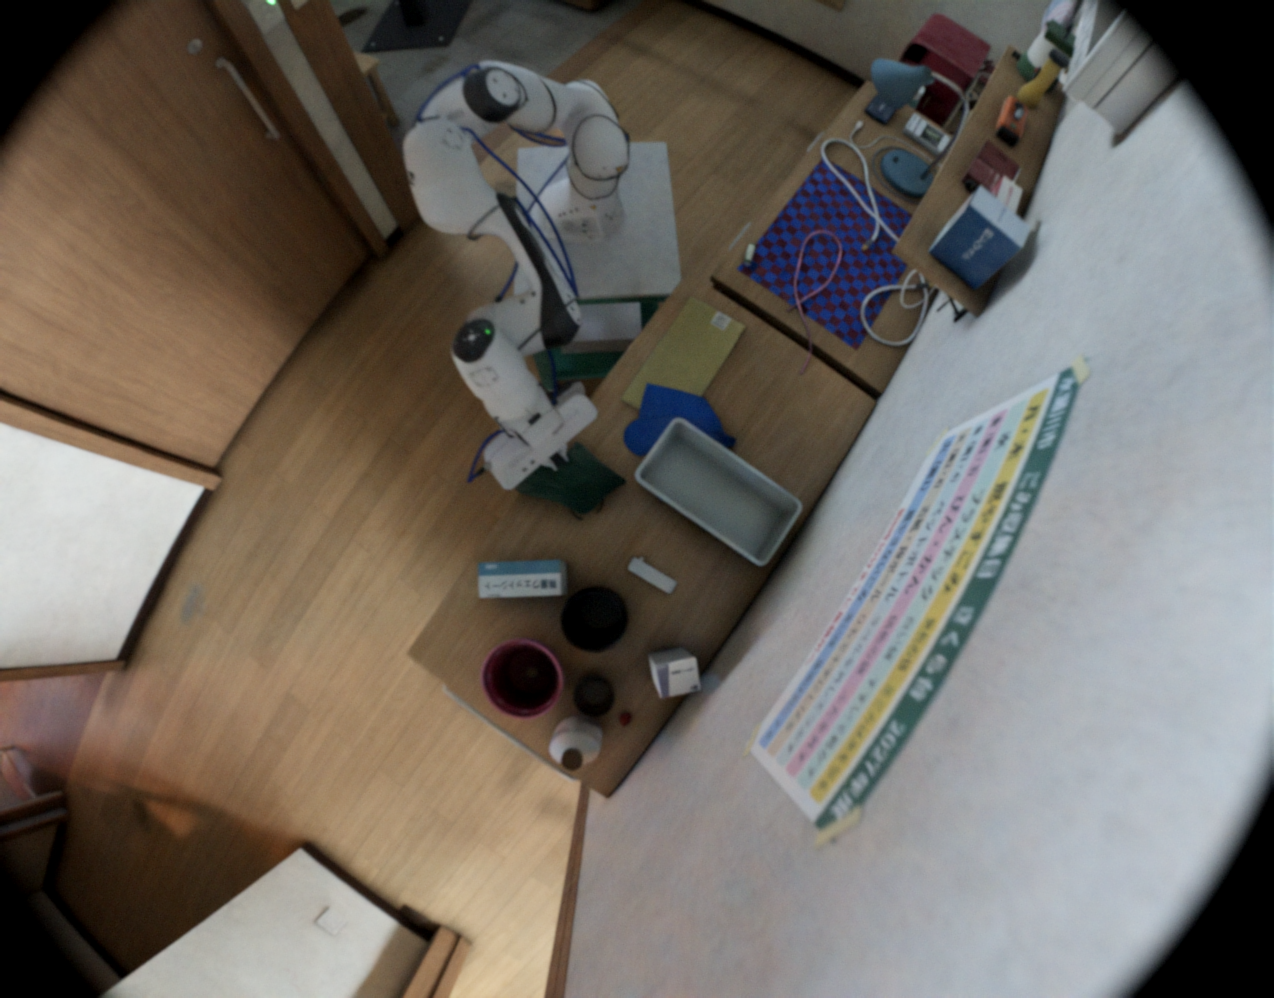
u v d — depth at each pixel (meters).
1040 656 0.306
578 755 0.941
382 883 1.959
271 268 1.809
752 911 0.405
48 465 1.265
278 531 2.131
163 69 0.920
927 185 1.306
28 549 1.302
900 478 0.804
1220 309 0.251
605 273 1.432
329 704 2.050
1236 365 0.222
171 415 1.763
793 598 0.949
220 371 1.885
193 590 2.100
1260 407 0.192
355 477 2.156
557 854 1.984
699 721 0.970
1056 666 0.285
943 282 0.848
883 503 0.812
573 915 0.776
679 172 2.318
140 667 2.055
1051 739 0.252
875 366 1.263
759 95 2.385
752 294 1.283
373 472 2.159
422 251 2.272
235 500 2.146
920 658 0.453
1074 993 0.128
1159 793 0.160
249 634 2.080
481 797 2.012
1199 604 0.194
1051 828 0.210
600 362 1.980
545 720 1.171
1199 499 0.225
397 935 1.799
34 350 1.070
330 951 1.489
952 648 0.414
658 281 1.429
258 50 1.089
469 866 1.975
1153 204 0.391
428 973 1.603
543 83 0.950
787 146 2.344
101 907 1.876
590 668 1.184
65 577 1.524
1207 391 0.247
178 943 1.064
